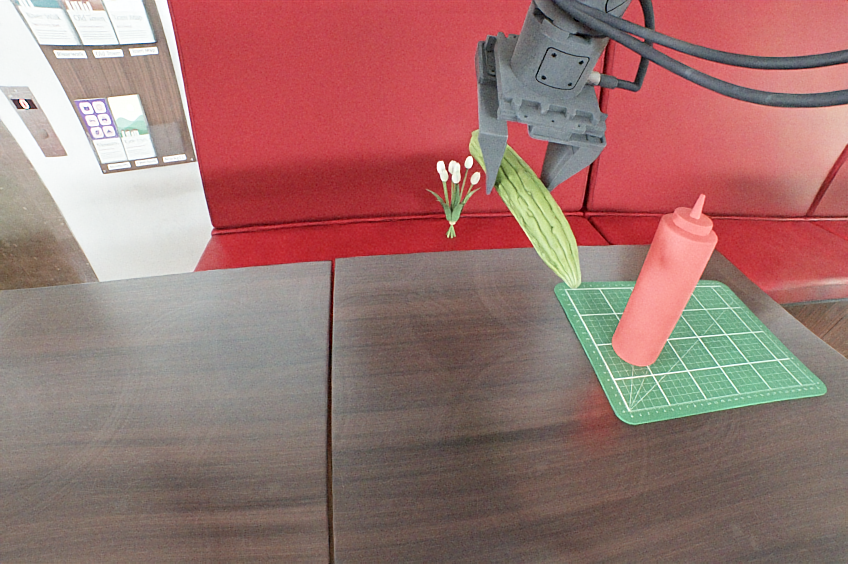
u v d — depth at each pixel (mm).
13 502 265
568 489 302
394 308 468
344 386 379
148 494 279
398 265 534
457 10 1007
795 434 335
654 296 351
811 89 1269
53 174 1195
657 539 266
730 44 1142
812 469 307
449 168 1157
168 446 314
